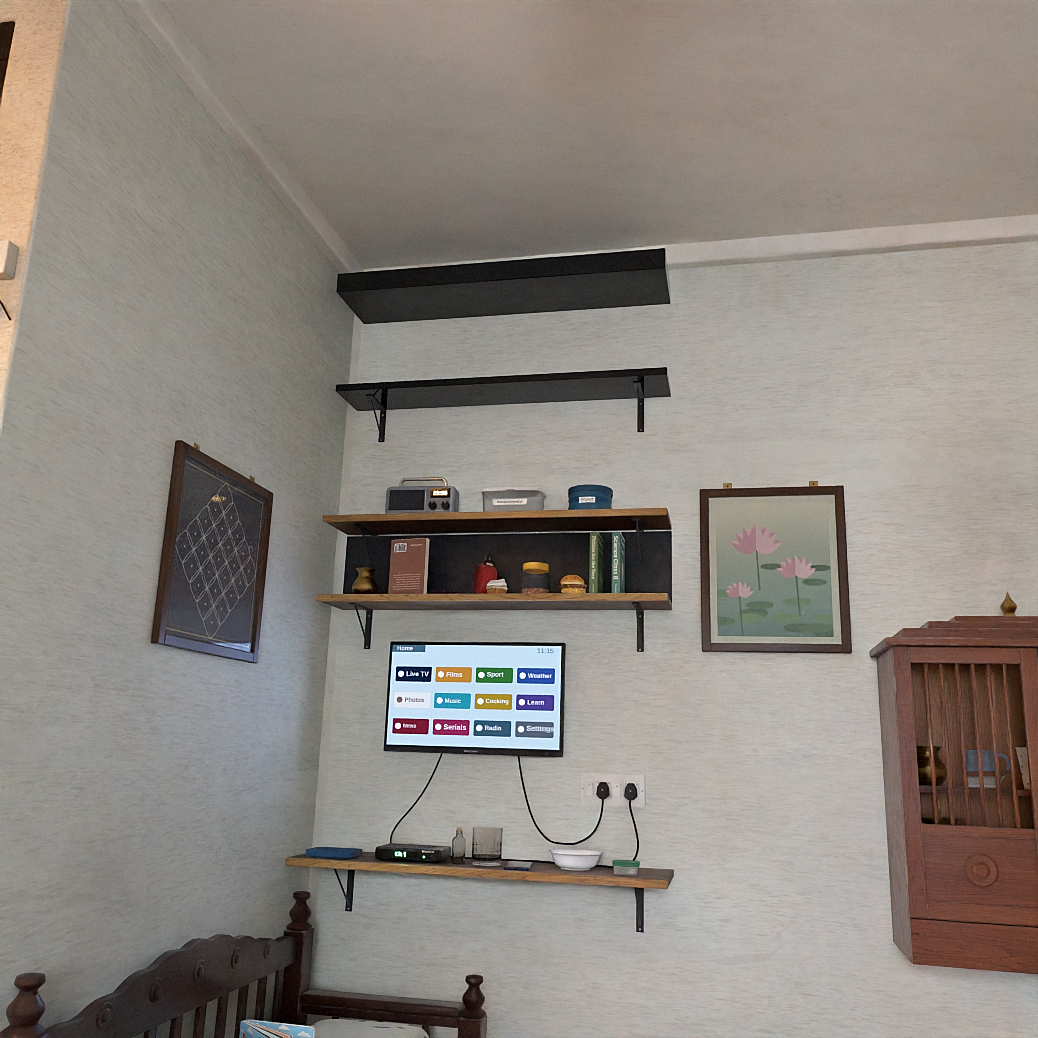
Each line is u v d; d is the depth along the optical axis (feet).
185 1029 7.865
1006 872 7.924
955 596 9.477
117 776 7.054
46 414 6.396
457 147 9.251
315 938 10.012
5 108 6.605
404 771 10.228
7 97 6.625
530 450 10.789
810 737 9.452
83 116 6.839
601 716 9.927
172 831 7.723
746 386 10.432
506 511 9.912
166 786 7.653
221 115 8.541
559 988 9.398
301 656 10.080
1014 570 9.420
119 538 7.127
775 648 9.649
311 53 8.073
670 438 10.476
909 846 8.100
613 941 9.394
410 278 10.656
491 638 10.371
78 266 6.746
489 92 8.471
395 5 7.525
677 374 10.632
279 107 8.765
